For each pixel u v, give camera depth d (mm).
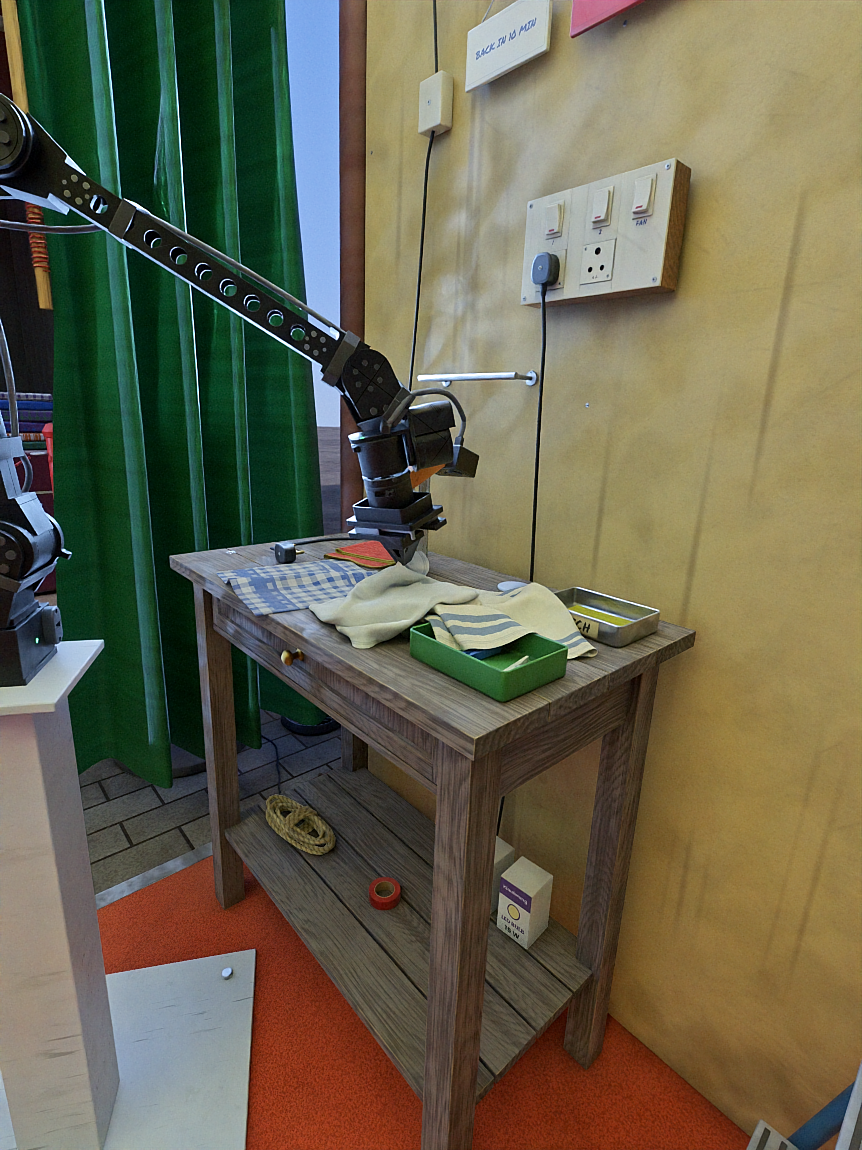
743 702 798
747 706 795
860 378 650
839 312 656
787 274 688
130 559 1215
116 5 1098
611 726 786
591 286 818
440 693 591
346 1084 935
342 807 1285
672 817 905
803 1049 805
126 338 1088
